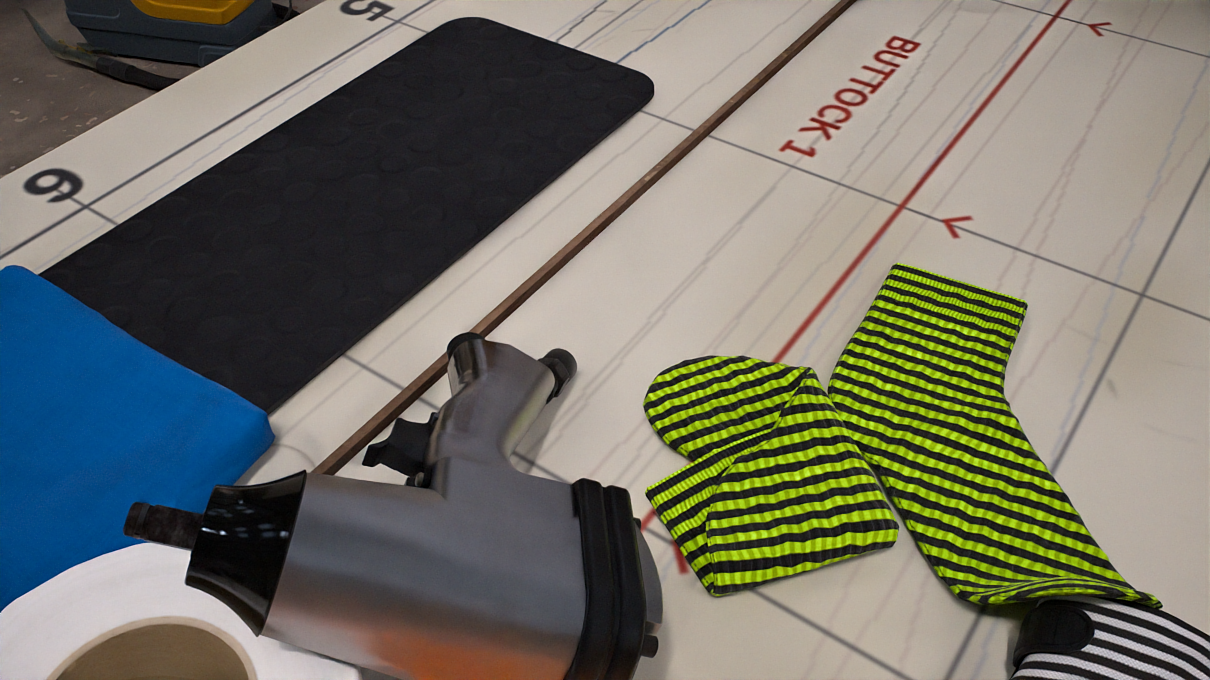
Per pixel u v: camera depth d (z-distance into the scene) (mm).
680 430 526
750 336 582
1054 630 413
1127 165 686
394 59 796
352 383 564
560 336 586
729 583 453
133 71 2284
